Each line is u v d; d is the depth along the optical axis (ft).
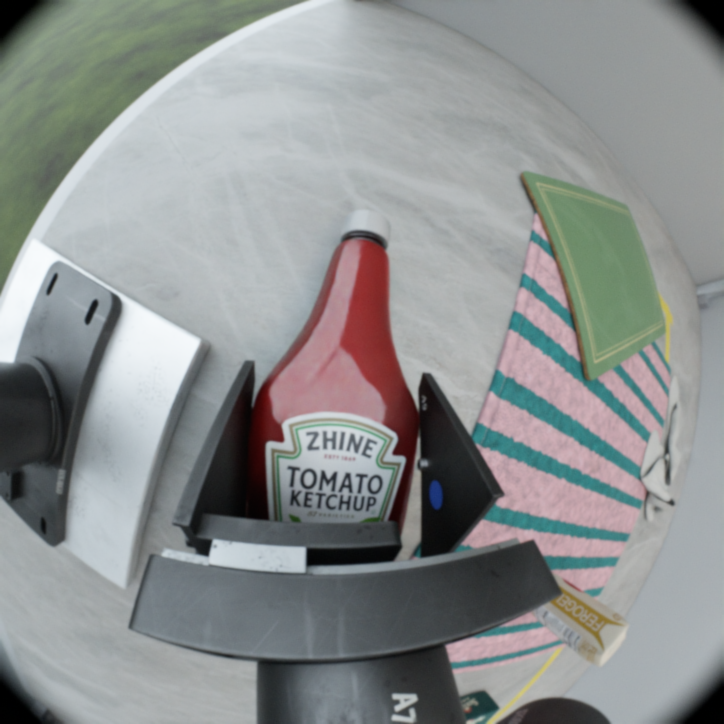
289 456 0.345
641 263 0.827
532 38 0.623
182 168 0.467
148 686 0.302
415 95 0.627
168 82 0.461
